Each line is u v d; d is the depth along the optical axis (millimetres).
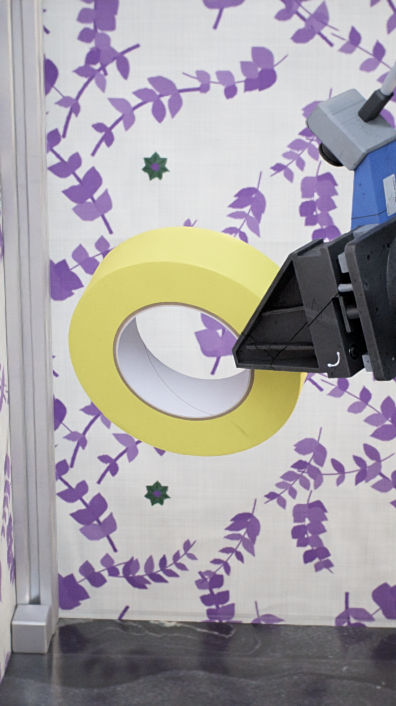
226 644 1280
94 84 1178
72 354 949
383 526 1279
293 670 1243
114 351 940
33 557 1278
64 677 1232
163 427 964
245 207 1202
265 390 928
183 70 1171
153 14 1160
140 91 1178
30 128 1161
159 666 1248
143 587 1307
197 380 981
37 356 1217
